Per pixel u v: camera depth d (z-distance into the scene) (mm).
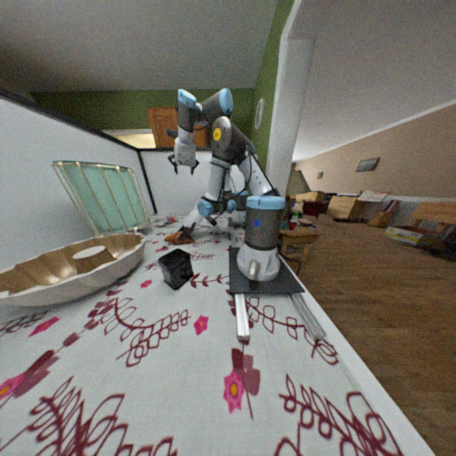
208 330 183
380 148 2909
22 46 1066
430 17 991
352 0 897
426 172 2235
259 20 914
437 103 2025
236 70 1301
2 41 1029
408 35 1108
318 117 2401
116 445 102
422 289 1098
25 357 155
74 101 1602
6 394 127
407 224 2470
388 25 1038
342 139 3528
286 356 154
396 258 1574
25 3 820
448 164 2010
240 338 167
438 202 1991
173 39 1025
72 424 111
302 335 176
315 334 164
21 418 114
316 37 664
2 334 180
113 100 1595
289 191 1147
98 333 181
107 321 197
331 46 1189
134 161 795
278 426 109
